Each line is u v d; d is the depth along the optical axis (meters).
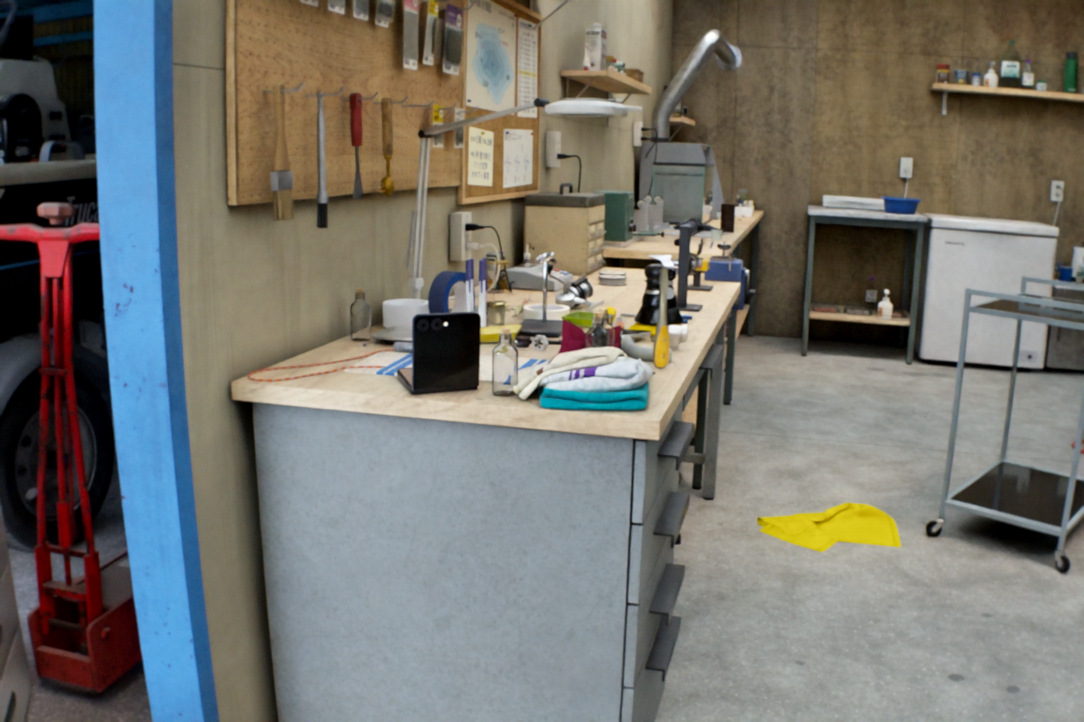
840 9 5.530
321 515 1.544
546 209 2.880
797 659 2.138
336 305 1.860
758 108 5.806
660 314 1.629
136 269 1.319
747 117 5.837
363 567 1.545
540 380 1.414
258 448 1.548
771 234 5.966
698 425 3.211
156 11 1.225
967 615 2.333
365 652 1.584
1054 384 4.962
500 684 1.528
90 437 2.700
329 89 1.697
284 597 1.604
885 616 2.340
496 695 1.535
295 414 1.513
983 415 4.287
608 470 1.394
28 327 3.017
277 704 1.666
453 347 1.440
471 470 1.453
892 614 2.350
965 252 5.142
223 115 1.425
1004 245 5.073
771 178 5.885
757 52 5.726
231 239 1.486
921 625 2.288
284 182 1.511
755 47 5.722
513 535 1.459
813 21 5.591
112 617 1.859
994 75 5.271
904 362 5.426
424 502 1.487
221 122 1.422
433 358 1.434
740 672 2.084
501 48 2.639
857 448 3.755
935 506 3.113
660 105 4.962
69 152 3.123
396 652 1.567
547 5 3.098
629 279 2.845
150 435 1.378
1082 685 1.972
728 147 5.912
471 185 2.507
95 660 1.804
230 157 1.442
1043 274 5.047
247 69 1.433
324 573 1.569
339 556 1.553
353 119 1.740
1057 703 1.907
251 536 1.616
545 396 1.385
